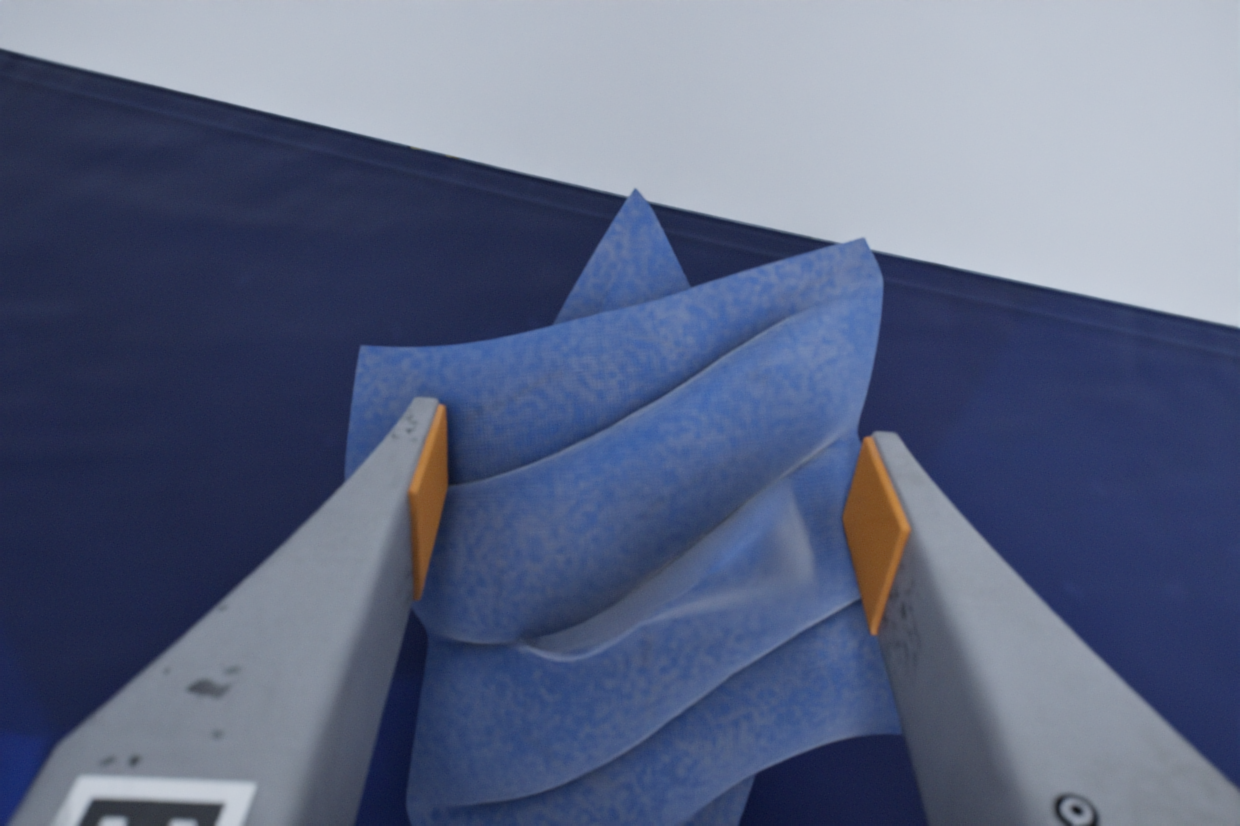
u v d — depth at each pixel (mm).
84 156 277
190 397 233
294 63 275
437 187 280
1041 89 224
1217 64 211
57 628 199
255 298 252
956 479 232
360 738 108
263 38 271
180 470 221
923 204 258
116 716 91
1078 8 208
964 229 261
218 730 90
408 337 247
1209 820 90
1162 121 224
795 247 274
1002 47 219
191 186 273
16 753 185
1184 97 218
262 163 281
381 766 187
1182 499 233
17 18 289
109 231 262
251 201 272
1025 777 93
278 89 284
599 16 238
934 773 113
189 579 206
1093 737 97
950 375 251
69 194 269
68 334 241
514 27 246
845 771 191
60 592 203
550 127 269
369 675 110
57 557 208
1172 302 264
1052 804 90
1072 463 237
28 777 183
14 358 236
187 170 277
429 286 258
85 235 260
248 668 97
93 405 230
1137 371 255
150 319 246
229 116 291
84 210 266
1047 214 251
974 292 268
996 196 250
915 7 216
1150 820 89
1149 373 255
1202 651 211
